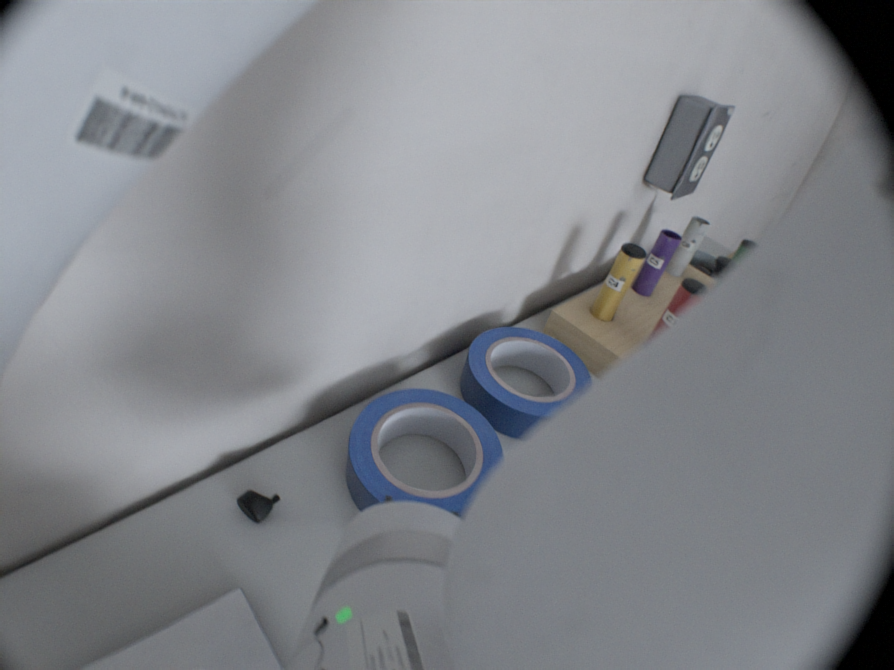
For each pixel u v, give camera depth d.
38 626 0.243
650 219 0.659
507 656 0.062
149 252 0.221
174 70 0.077
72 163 0.078
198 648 0.244
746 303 0.059
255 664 0.243
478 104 0.304
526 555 0.065
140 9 0.065
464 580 0.075
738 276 0.065
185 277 0.243
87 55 0.066
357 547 0.173
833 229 0.051
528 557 0.064
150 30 0.069
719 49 0.484
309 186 0.259
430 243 0.362
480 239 0.404
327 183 0.266
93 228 0.096
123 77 0.072
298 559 0.306
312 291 0.310
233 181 0.228
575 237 0.527
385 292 0.362
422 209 0.332
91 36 0.064
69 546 0.284
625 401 0.067
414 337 0.431
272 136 0.227
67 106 0.070
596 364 0.484
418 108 0.275
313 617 0.146
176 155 0.202
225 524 0.316
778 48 0.613
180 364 0.275
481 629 0.067
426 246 0.361
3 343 0.087
